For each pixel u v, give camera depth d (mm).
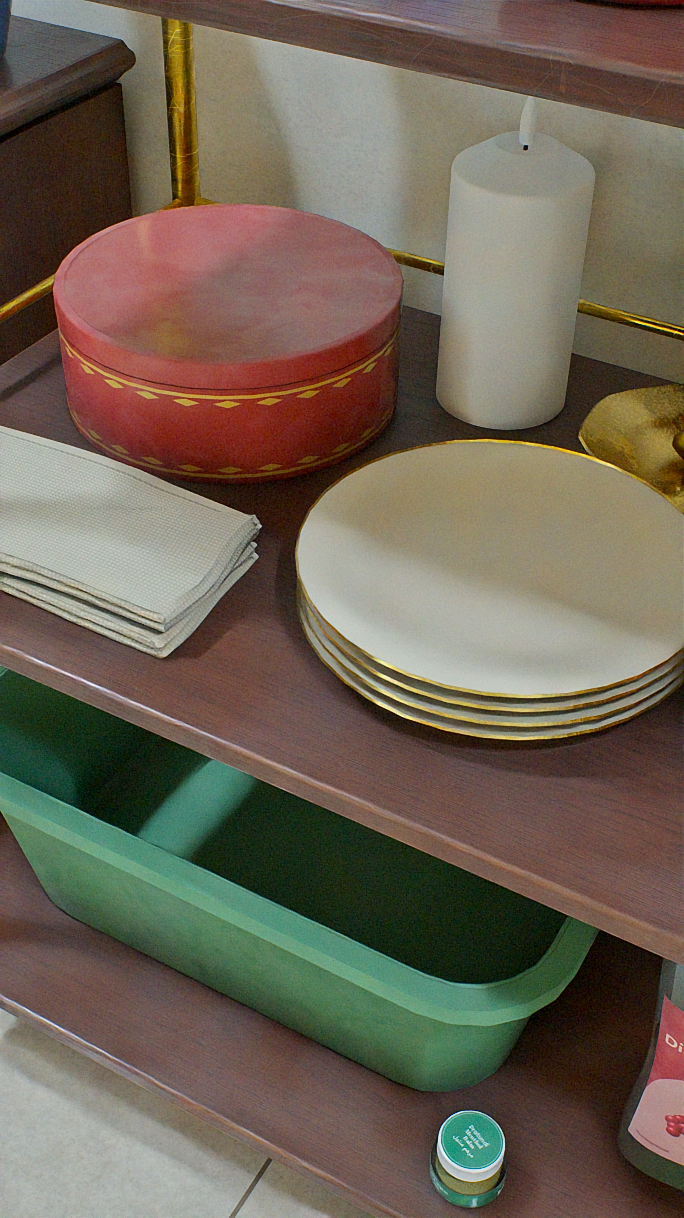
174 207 929
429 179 955
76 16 1025
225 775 1010
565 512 687
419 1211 770
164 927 844
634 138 869
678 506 735
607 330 952
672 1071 726
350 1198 782
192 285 770
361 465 694
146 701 624
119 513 689
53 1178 927
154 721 621
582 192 722
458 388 795
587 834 570
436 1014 705
